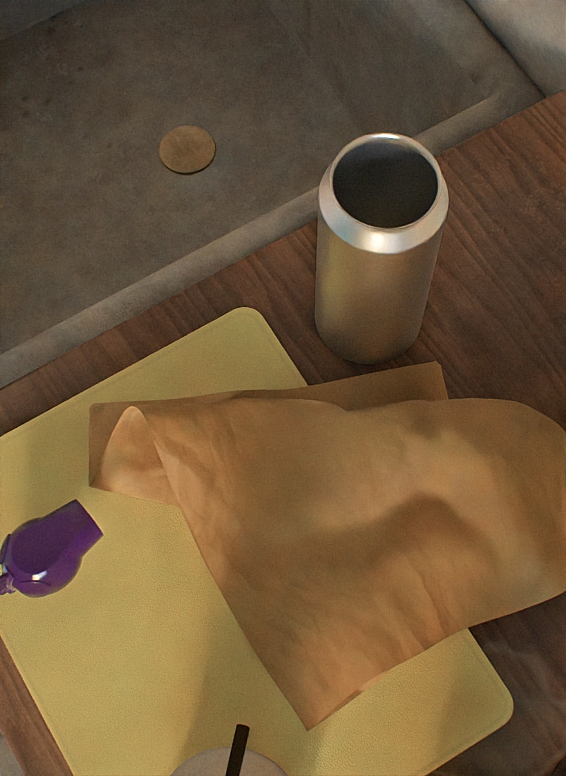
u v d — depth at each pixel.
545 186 0.781
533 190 0.780
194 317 0.750
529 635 0.674
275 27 1.210
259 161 1.151
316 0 1.096
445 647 0.668
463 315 0.748
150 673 0.665
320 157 1.152
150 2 1.225
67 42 1.208
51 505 0.702
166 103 1.178
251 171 1.147
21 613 0.679
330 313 0.686
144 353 0.741
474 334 0.743
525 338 0.741
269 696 0.660
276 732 0.653
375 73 1.061
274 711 0.657
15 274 1.110
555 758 0.648
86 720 0.656
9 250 1.120
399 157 0.629
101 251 1.118
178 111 1.174
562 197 0.778
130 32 1.211
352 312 0.664
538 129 0.798
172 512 0.700
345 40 1.084
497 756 0.649
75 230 1.126
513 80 0.884
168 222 1.128
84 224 1.129
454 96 0.941
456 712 0.655
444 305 0.750
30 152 1.159
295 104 1.175
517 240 0.767
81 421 0.721
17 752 0.654
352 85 1.126
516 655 0.670
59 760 0.652
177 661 0.668
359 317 0.667
